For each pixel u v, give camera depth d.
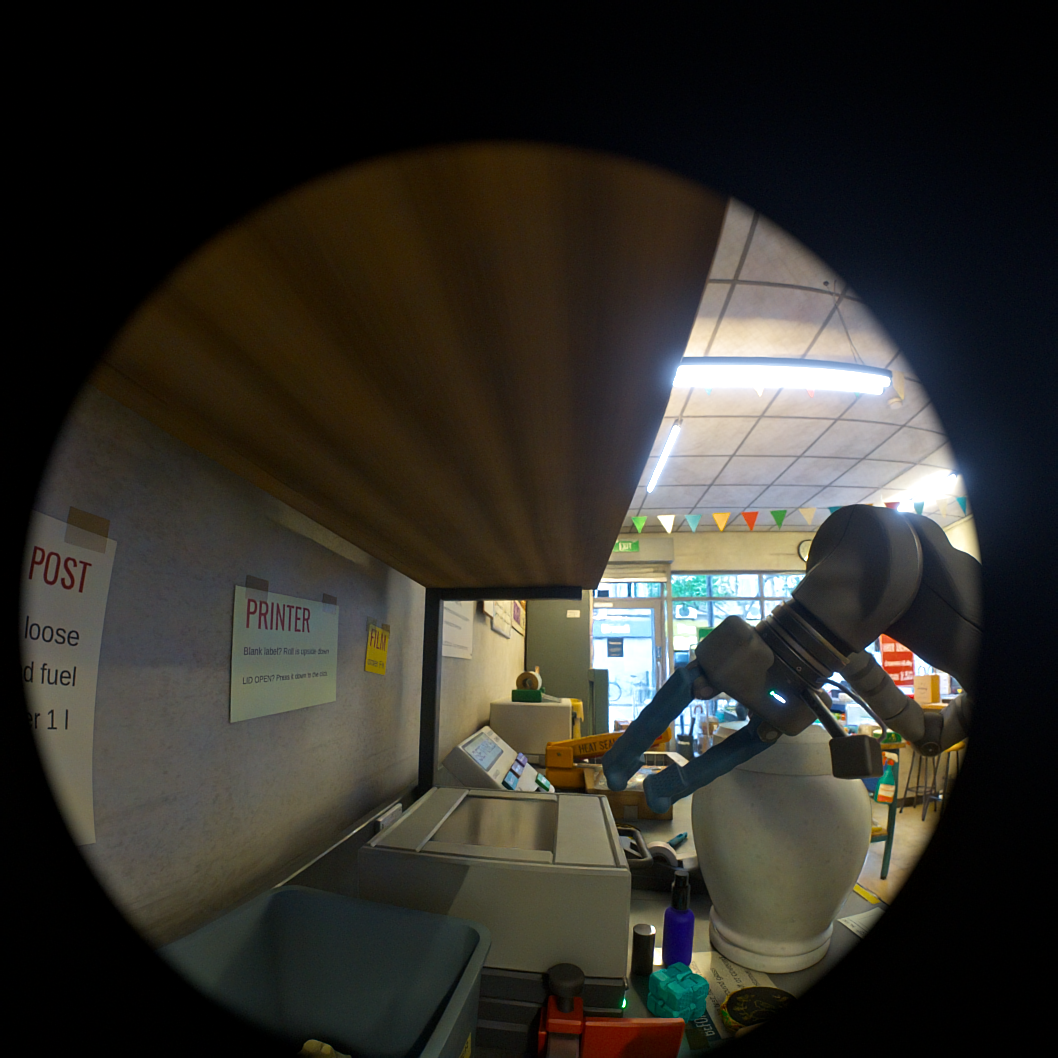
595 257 0.144
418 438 0.280
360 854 0.329
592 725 2.314
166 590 0.306
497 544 0.517
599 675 1.864
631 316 0.172
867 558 0.235
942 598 0.205
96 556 0.245
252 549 0.404
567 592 0.765
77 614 0.232
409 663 0.831
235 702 0.379
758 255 1.600
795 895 0.357
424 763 0.762
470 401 0.239
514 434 0.274
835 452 3.258
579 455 0.299
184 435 0.264
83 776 0.228
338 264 0.146
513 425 0.264
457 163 0.107
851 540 0.249
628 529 5.488
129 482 0.269
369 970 0.276
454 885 0.314
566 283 0.157
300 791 0.477
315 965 0.285
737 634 0.285
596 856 0.326
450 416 0.255
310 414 0.250
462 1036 0.210
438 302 0.168
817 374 1.560
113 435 0.251
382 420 0.259
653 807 0.360
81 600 0.235
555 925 0.299
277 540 0.443
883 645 4.986
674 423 3.050
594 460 0.306
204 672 0.344
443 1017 0.182
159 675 0.299
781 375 1.601
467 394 0.233
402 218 0.128
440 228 0.133
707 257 0.138
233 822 0.368
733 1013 0.304
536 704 1.444
